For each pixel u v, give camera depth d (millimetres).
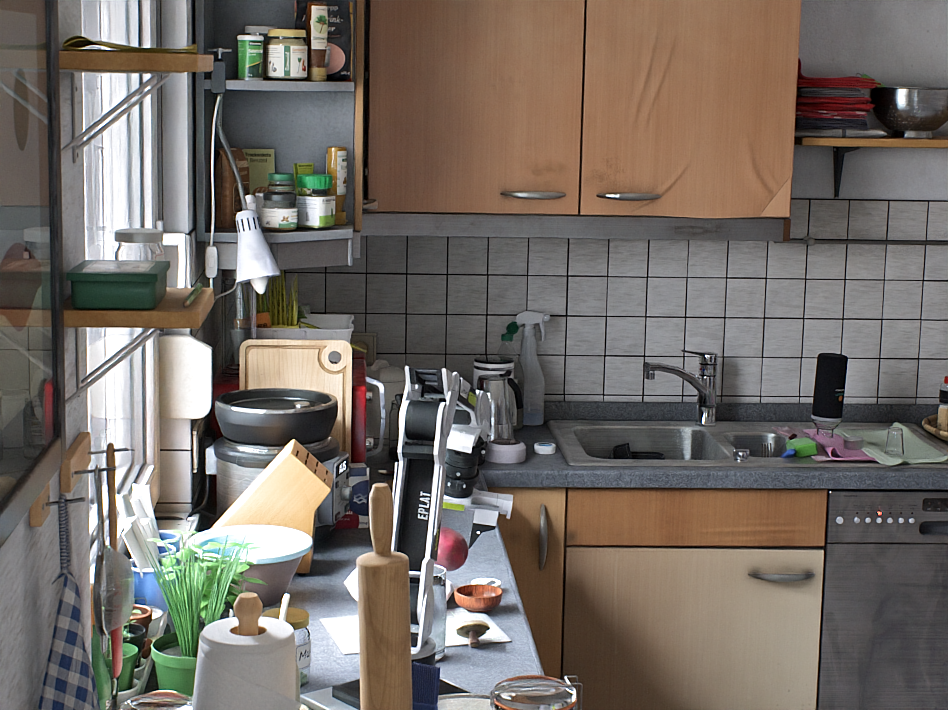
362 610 1955
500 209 4156
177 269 3298
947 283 4583
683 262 4528
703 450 4439
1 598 1570
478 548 3329
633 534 4039
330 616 2904
